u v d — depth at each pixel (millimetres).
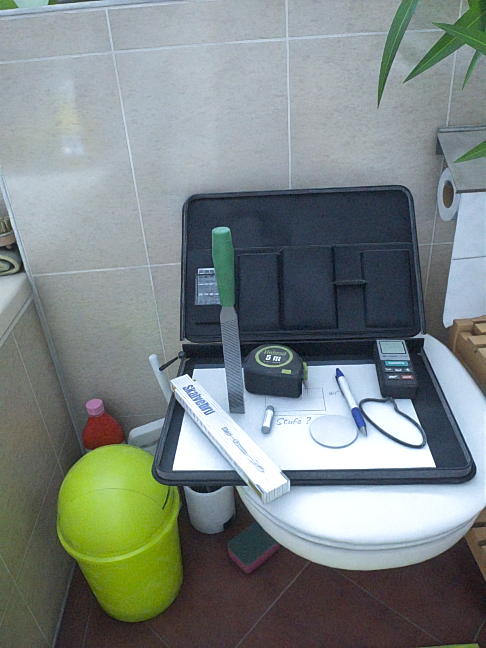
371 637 833
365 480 547
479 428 615
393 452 573
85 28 696
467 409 645
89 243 860
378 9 701
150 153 789
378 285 750
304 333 752
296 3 693
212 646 838
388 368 668
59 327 942
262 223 799
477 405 652
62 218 835
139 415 1061
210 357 772
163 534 791
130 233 855
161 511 788
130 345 970
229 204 812
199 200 818
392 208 787
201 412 622
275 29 708
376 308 743
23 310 854
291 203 803
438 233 881
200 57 722
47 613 844
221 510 1004
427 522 508
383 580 920
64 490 782
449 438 593
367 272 756
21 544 774
